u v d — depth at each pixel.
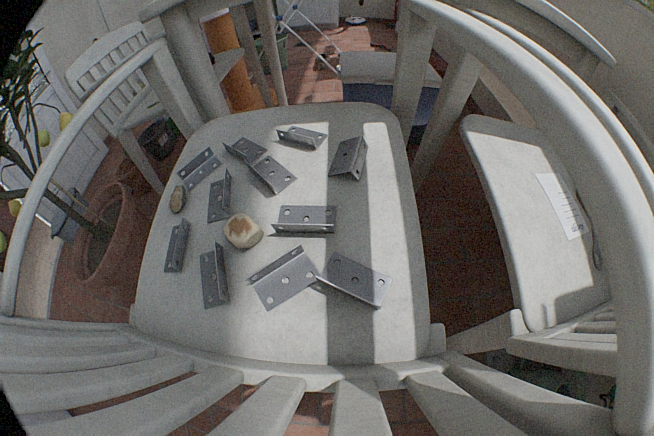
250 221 0.251
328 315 0.231
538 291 0.236
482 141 0.360
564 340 0.139
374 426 0.092
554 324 0.212
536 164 0.345
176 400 0.085
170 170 0.901
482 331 0.289
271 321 0.226
